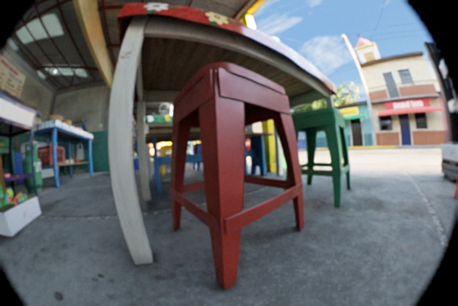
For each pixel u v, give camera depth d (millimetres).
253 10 1398
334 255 215
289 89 914
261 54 441
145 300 151
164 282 211
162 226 480
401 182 380
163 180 1520
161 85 764
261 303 154
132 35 233
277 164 1320
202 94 257
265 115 453
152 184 1308
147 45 392
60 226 295
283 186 437
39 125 716
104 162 3088
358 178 755
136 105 6245
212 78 235
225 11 1607
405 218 148
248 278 225
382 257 113
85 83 2579
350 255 187
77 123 2610
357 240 221
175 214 437
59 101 2158
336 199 458
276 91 329
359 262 150
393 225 172
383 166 894
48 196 593
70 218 397
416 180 272
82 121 2691
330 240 276
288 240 338
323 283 152
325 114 501
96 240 307
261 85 293
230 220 214
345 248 218
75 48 1591
